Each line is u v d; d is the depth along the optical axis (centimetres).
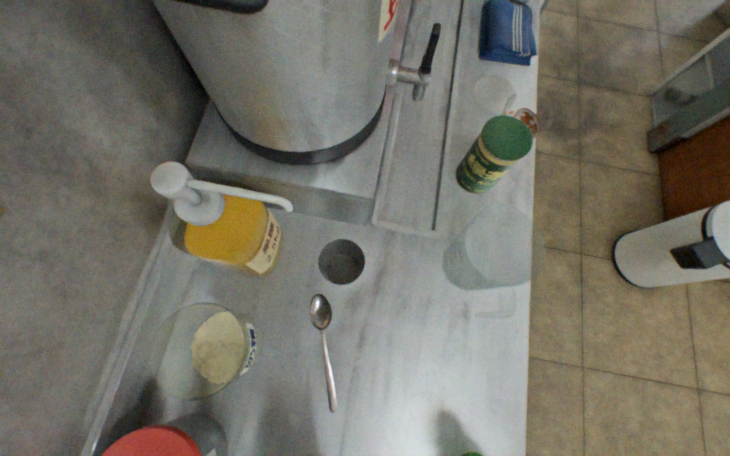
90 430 40.2
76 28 29.3
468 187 61.5
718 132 137.0
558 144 163.2
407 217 60.1
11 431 30.4
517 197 63.5
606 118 169.8
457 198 62.6
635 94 175.8
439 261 58.7
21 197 27.4
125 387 43.4
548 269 143.8
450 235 60.3
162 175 30.4
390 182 61.9
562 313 138.5
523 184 64.4
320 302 54.8
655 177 161.3
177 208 36.1
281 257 57.0
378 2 28.6
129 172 38.7
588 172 159.6
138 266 43.4
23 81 25.9
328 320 53.7
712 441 127.7
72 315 34.6
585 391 130.0
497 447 50.7
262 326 53.5
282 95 33.0
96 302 37.5
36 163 28.1
